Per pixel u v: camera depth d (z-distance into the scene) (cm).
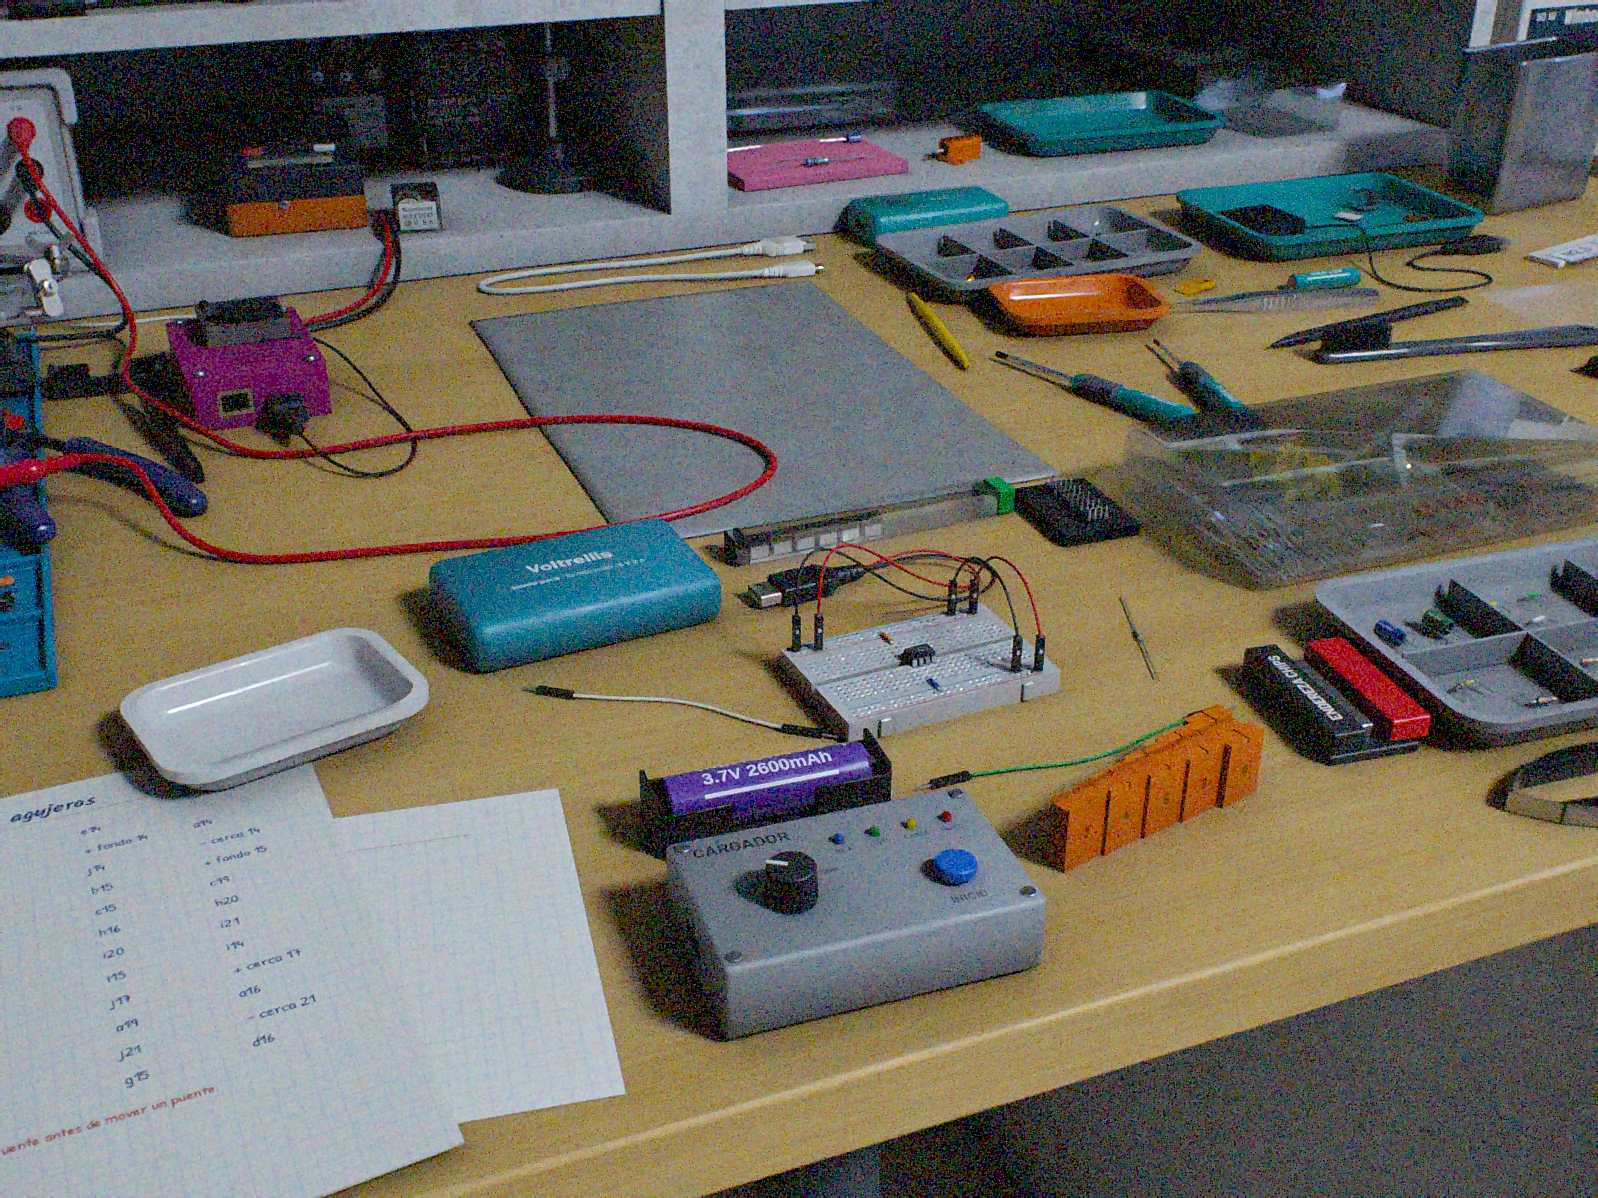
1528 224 113.3
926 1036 45.9
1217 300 98.0
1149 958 48.7
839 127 127.1
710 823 52.7
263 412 82.6
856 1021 46.4
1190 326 95.5
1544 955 77.9
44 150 93.1
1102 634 65.0
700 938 46.3
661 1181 43.7
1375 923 50.2
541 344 92.2
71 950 48.7
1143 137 120.6
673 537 67.4
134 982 47.5
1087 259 105.6
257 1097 43.6
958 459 79.0
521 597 63.0
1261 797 55.7
